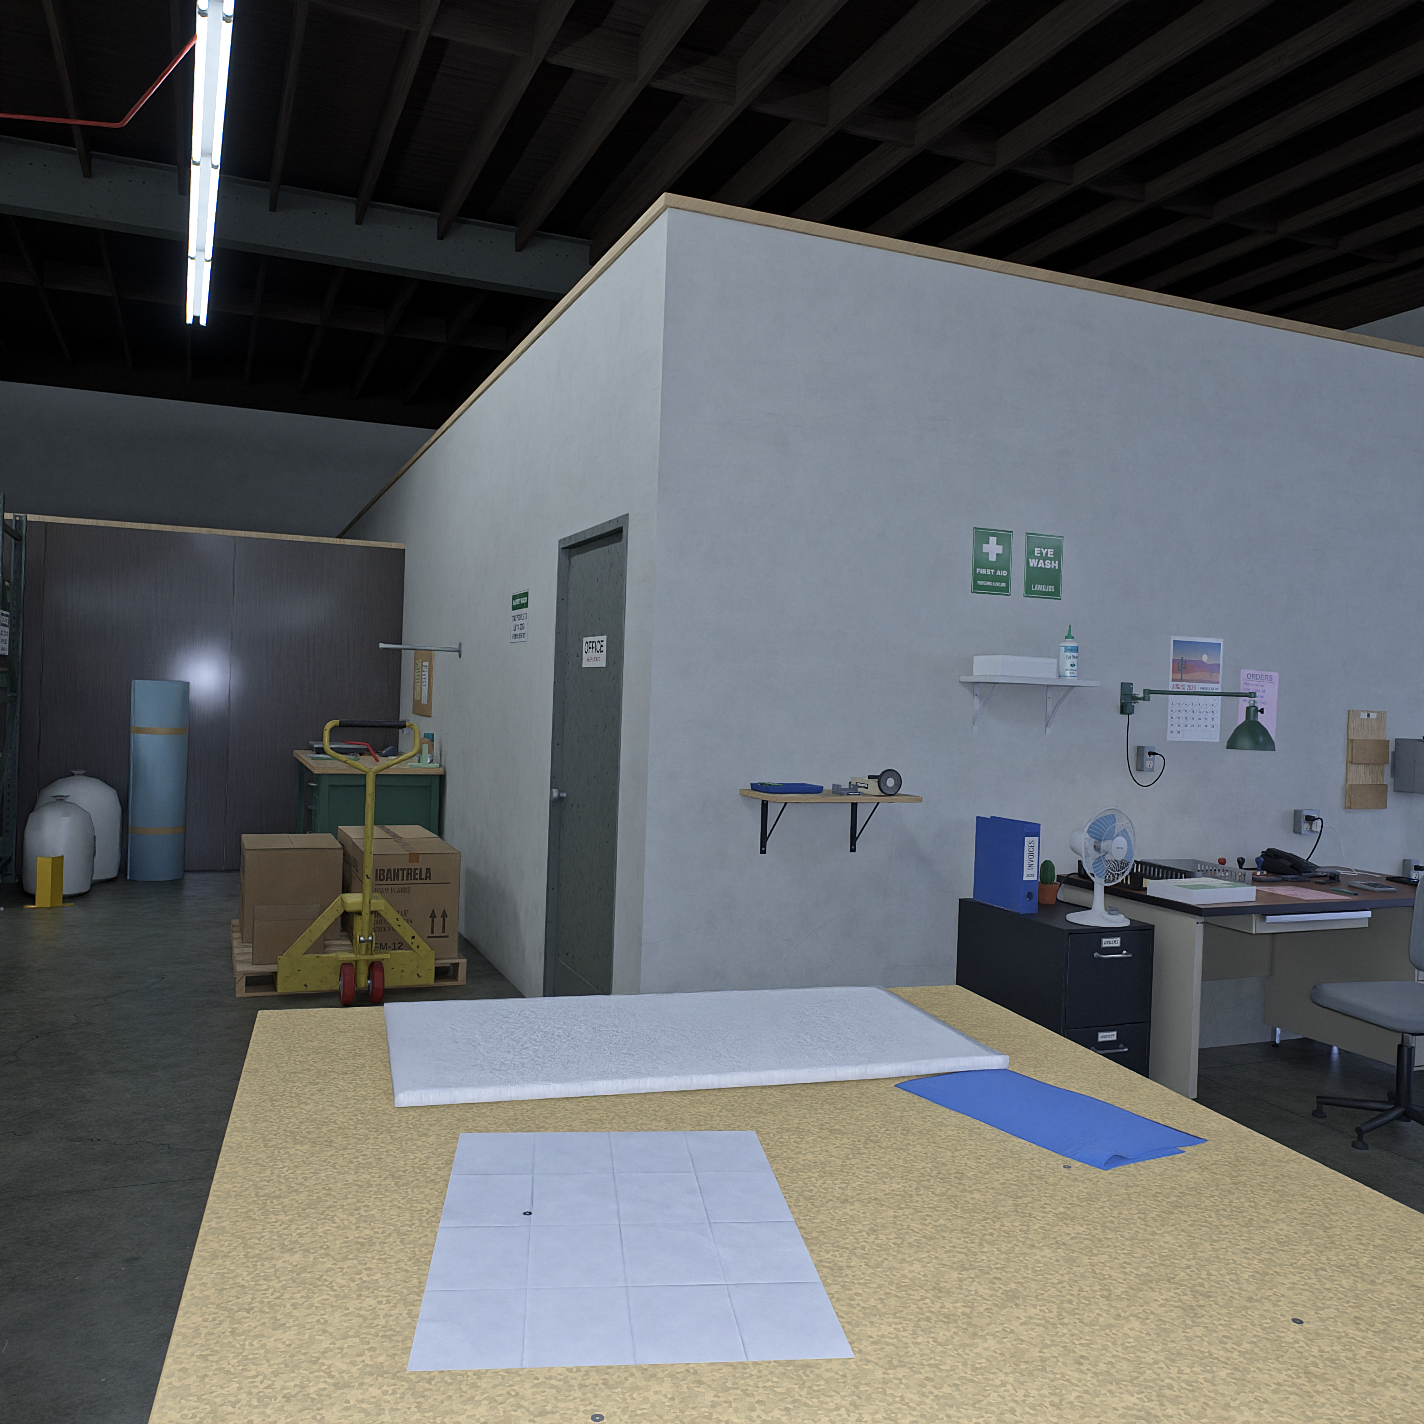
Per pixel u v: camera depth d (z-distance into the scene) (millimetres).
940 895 4612
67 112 8093
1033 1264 1082
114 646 8610
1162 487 4983
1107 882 4590
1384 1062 4675
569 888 5090
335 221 9137
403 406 15102
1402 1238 1160
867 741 4479
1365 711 5437
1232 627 5141
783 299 4316
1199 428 5052
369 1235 1093
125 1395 2375
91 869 7754
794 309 4333
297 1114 1393
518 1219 1137
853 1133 1396
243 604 8930
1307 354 5276
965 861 4652
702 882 4240
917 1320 977
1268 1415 859
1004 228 8840
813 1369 900
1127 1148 1367
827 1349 928
